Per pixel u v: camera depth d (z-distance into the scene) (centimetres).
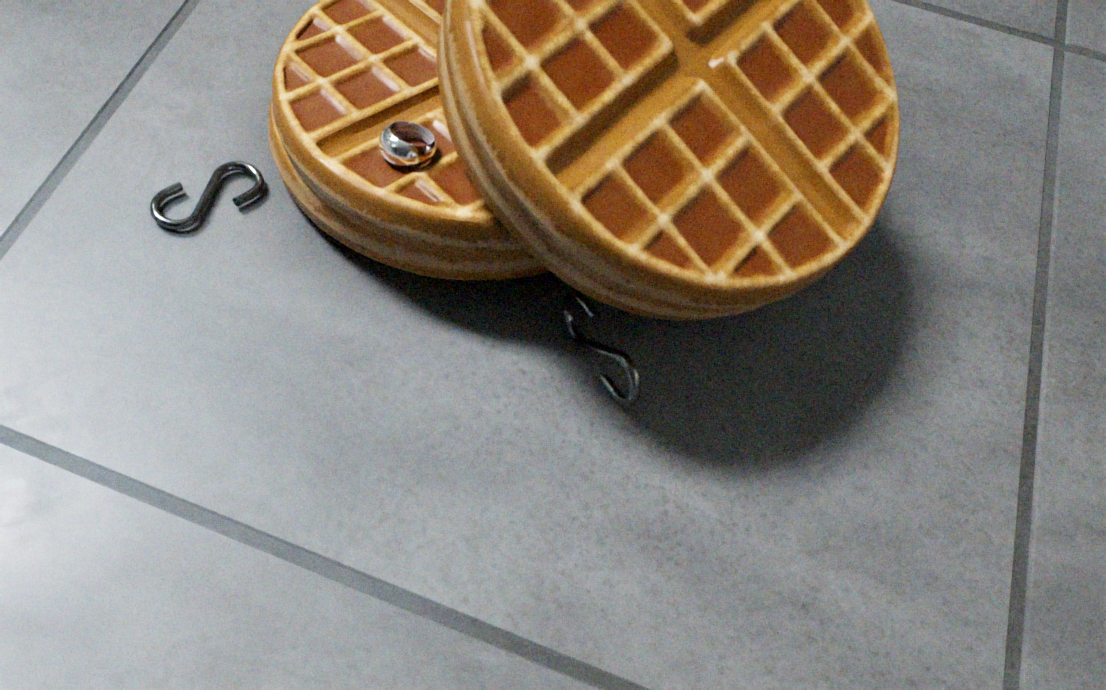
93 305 36.0
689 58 30.8
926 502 33.5
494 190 30.2
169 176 39.3
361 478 33.0
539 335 36.2
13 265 36.8
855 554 32.4
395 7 39.8
